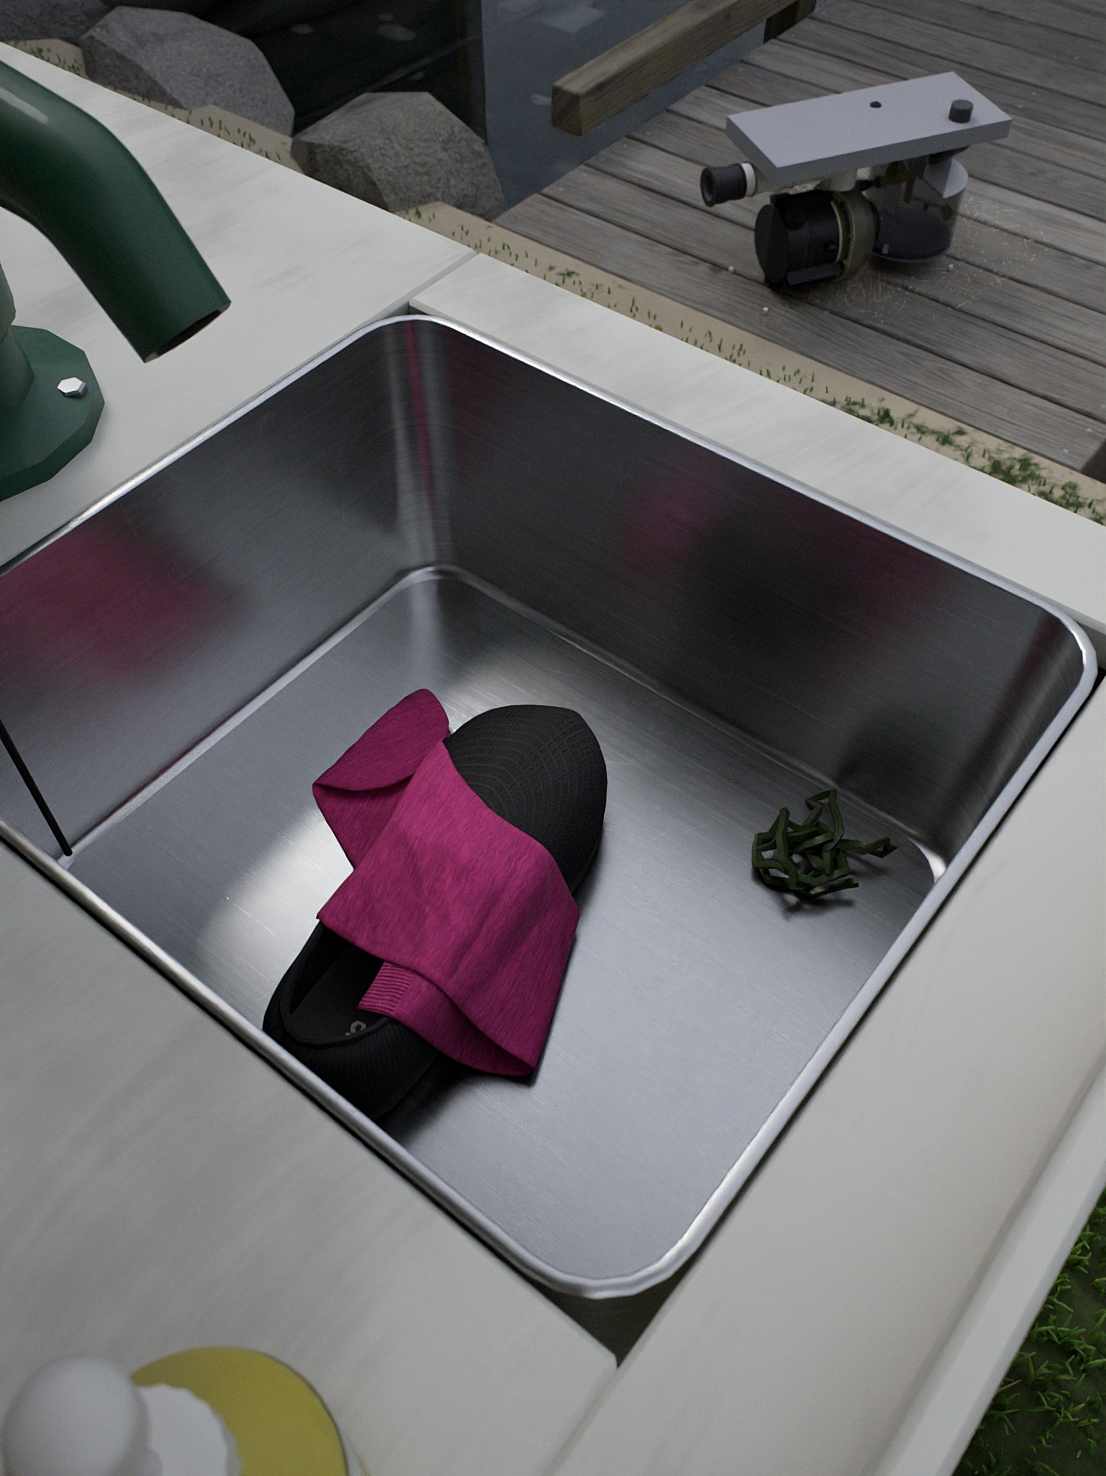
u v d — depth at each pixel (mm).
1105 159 2587
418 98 2532
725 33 2801
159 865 720
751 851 722
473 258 775
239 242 789
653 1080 638
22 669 642
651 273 2347
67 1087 449
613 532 743
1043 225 2436
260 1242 415
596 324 731
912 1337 395
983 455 2014
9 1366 393
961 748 669
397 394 765
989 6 3041
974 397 2110
